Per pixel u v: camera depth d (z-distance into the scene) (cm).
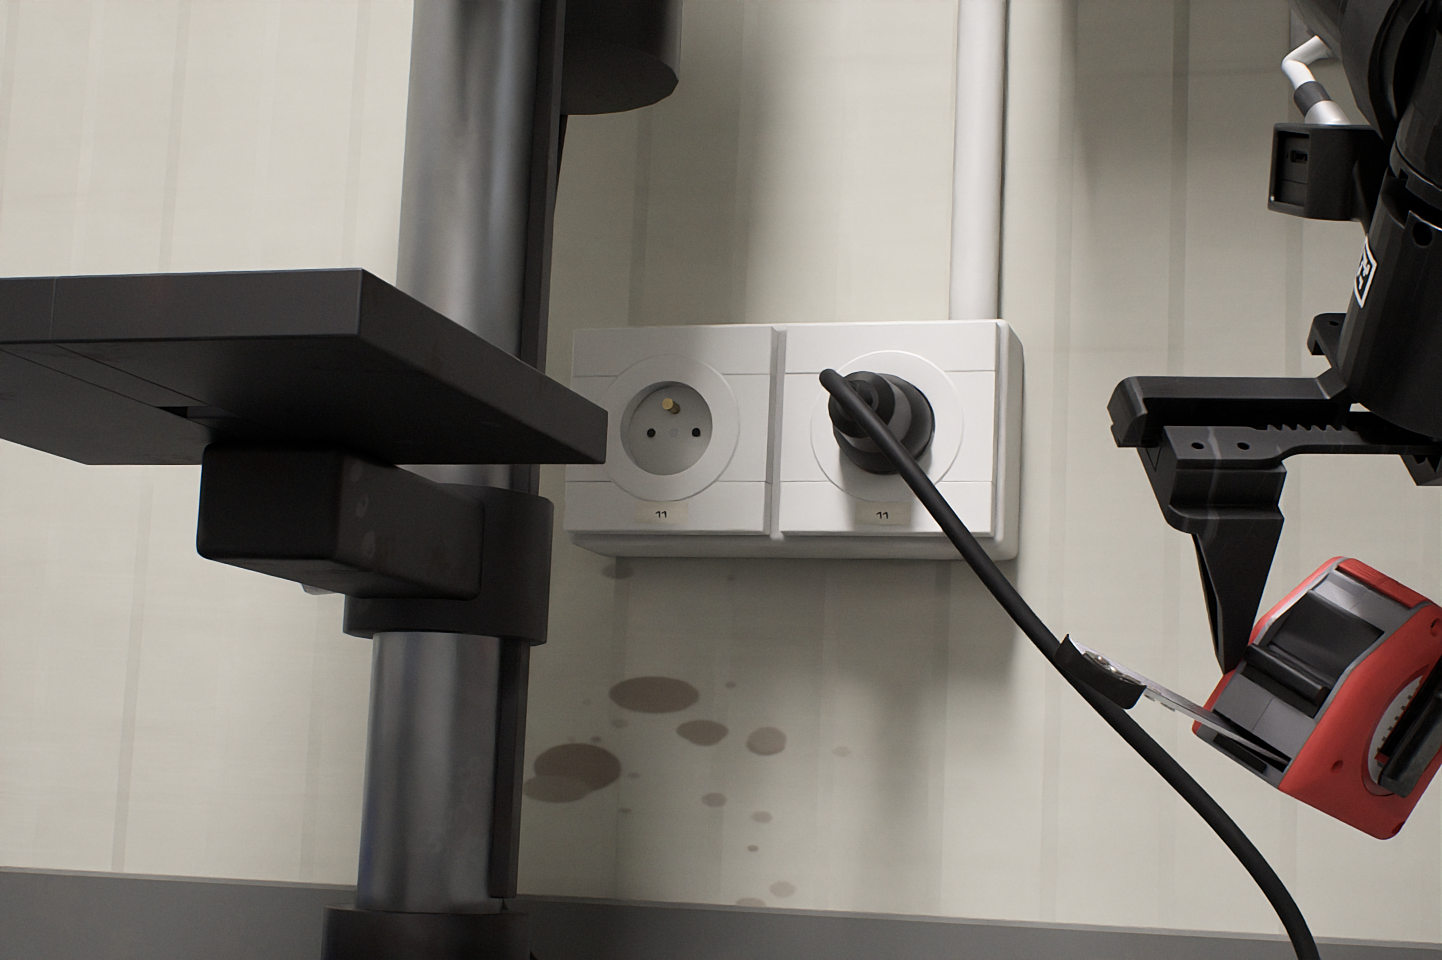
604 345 92.9
